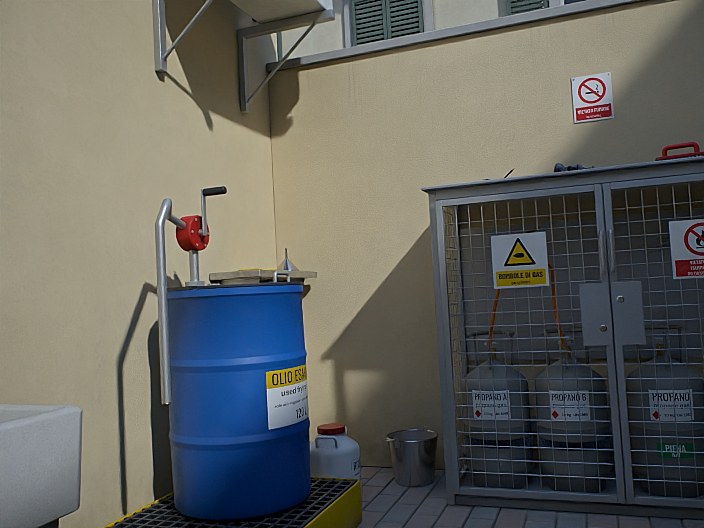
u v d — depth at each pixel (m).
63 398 1.922
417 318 3.025
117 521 2.054
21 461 1.241
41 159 1.907
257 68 3.242
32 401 1.817
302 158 3.259
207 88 2.791
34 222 1.867
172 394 2.088
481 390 2.517
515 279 2.400
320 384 3.187
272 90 3.331
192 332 2.024
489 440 2.495
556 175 2.345
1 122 1.784
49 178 1.931
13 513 1.220
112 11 2.248
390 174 3.094
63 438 1.341
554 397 2.426
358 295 3.132
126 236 2.235
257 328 2.027
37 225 1.876
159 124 2.454
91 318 2.052
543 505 2.360
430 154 3.028
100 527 2.026
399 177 3.077
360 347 3.120
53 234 1.930
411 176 3.057
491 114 2.934
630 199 2.719
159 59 2.443
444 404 2.495
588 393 2.395
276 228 3.299
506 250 2.415
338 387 3.153
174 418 2.077
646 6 2.721
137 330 2.254
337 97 3.203
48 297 1.896
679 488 2.301
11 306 1.773
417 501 2.539
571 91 2.816
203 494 1.993
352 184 3.160
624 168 2.274
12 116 1.821
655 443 2.322
